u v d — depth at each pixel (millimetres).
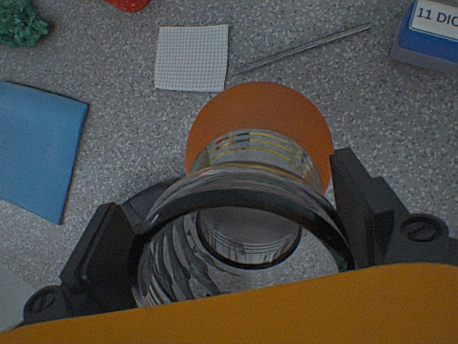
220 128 170
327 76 313
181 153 353
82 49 386
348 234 111
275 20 326
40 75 404
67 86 392
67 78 392
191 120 350
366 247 87
